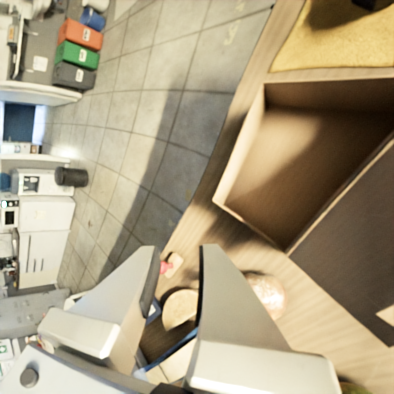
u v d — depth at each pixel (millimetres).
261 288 138
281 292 112
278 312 114
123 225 1635
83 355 51
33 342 2696
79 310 63
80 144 2052
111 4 589
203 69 413
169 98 729
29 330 2626
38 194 2361
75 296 2171
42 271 3285
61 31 907
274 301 118
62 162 2417
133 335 56
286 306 115
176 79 598
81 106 1774
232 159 144
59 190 2394
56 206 2385
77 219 2524
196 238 291
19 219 2483
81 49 1019
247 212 169
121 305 55
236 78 301
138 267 66
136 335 59
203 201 256
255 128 106
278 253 127
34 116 3183
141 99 955
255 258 168
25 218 2391
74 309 65
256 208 151
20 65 1166
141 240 1435
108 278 70
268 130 93
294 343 96
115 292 61
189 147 771
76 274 2790
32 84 1470
